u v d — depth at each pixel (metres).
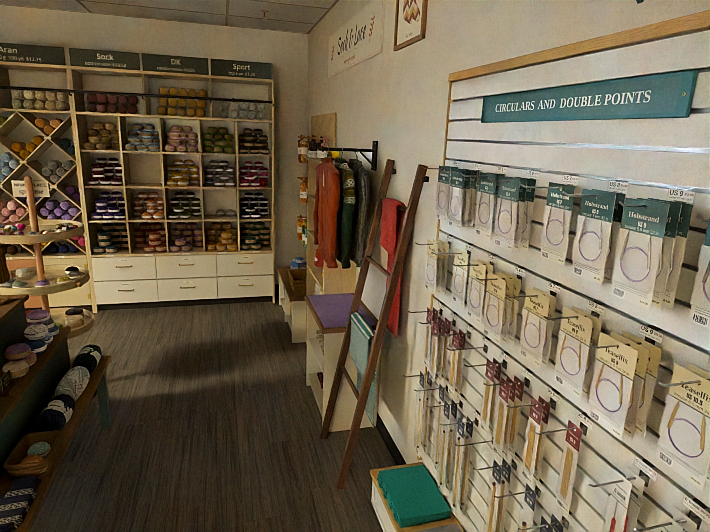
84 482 2.494
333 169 2.705
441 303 2.056
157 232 4.826
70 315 3.217
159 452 2.752
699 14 0.905
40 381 2.302
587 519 1.252
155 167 4.884
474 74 1.712
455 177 1.734
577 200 1.251
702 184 0.922
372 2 2.853
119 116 4.404
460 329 1.902
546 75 1.353
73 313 3.222
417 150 2.306
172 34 4.623
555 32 1.338
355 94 3.319
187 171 4.901
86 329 3.120
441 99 2.039
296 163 5.267
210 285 5.008
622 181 1.105
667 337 1.007
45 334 2.411
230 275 5.037
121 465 2.633
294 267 4.673
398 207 2.347
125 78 4.604
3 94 4.227
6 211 4.388
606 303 1.167
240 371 3.724
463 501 1.883
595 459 1.218
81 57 4.167
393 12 2.556
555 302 1.302
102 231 4.806
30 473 1.856
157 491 2.455
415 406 2.438
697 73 0.921
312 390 3.483
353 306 2.738
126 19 4.489
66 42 4.410
